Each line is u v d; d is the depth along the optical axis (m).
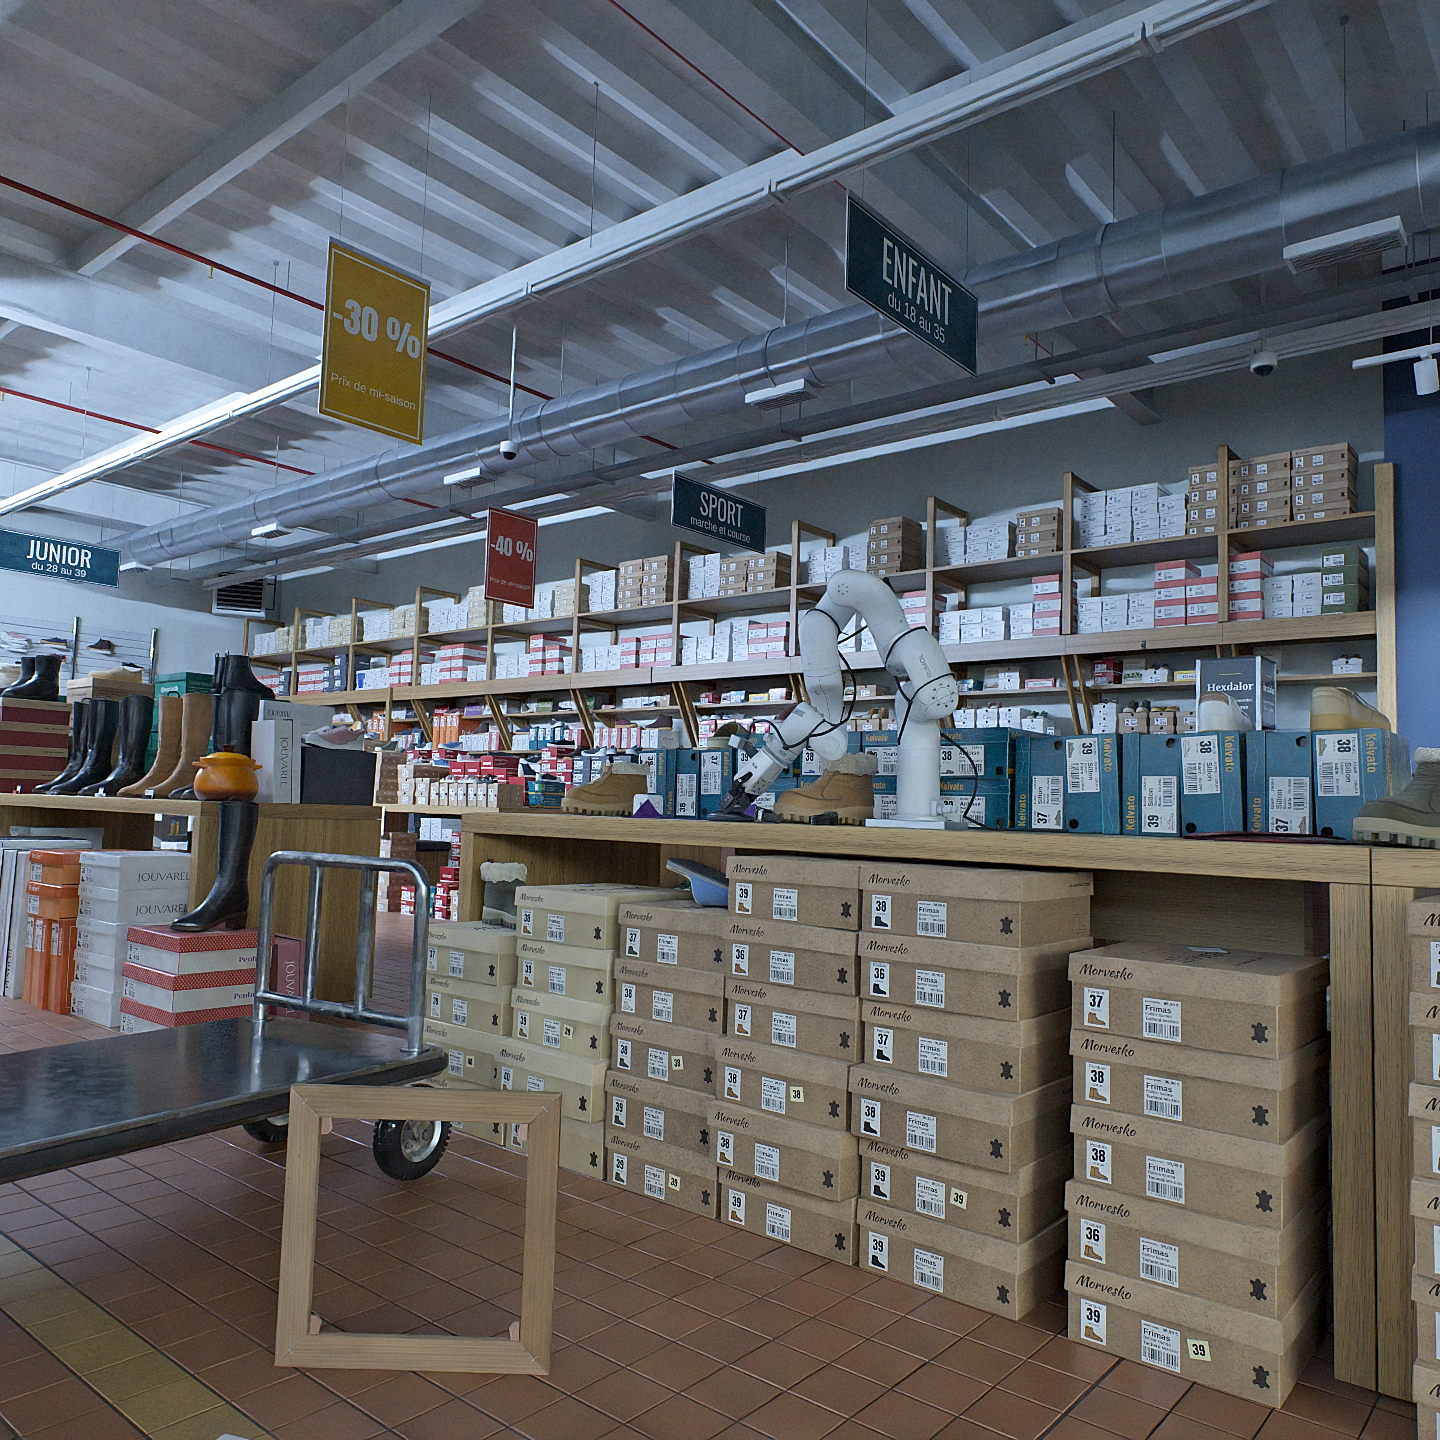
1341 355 7.441
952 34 5.011
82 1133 1.749
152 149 6.088
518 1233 2.156
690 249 7.076
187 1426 1.462
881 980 2.038
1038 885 1.932
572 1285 1.930
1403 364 6.628
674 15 4.144
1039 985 1.934
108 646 14.220
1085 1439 1.498
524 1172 2.515
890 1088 1.984
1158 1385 1.649
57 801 4.992
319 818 4.534
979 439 9.120
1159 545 7.612
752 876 2.251
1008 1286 1.858
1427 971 1.504
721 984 2.304
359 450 11.416
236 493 13.064
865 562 9.201
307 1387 1.568
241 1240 2.079
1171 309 7.727
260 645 15.522
